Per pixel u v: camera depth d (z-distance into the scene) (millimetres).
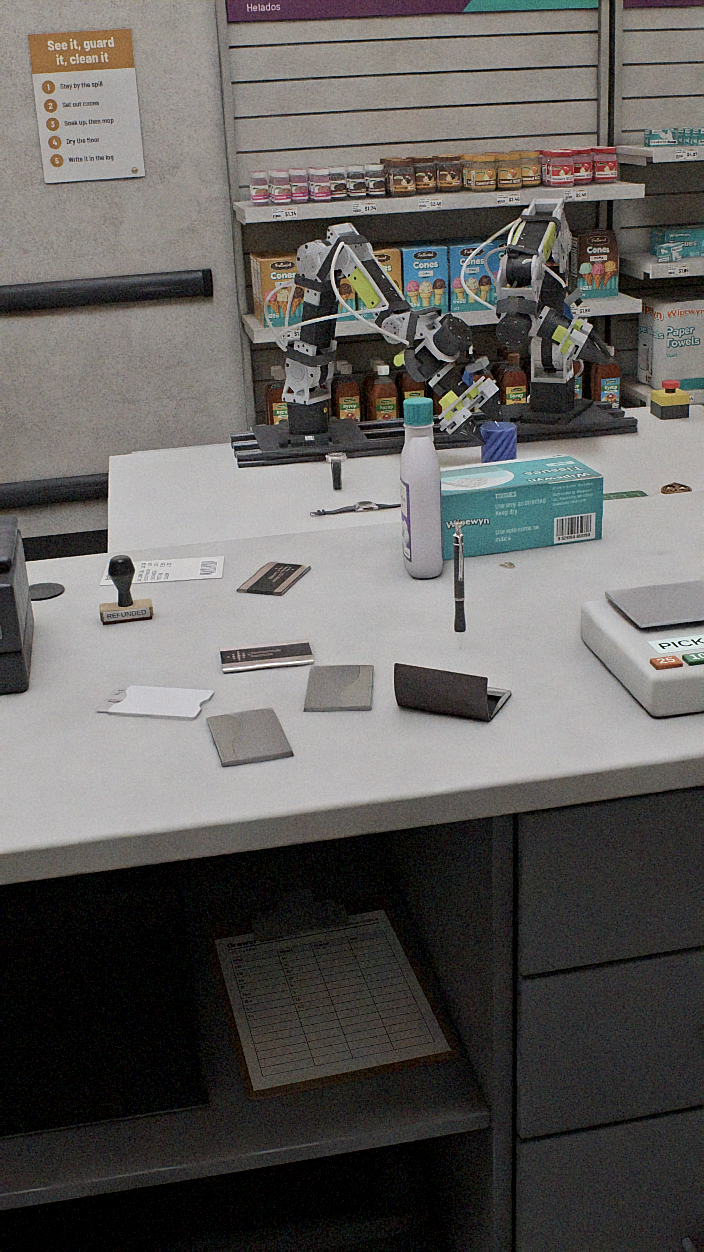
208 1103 1348
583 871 1199
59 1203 1740
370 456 2826
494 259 4013
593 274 4086
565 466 1711
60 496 4282
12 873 1078
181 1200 1737
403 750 1194
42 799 1142
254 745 1204
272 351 4226
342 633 1453
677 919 1240
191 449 2955
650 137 3994
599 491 1673
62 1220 1712
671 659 1228
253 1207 1720
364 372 4313
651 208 4282
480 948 1285
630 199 4000
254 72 3908
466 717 1246
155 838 1091
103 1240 1679
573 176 3904
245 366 4204
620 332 4418
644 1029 1283
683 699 1220
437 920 1480
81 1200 1743
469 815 1139
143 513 2527
